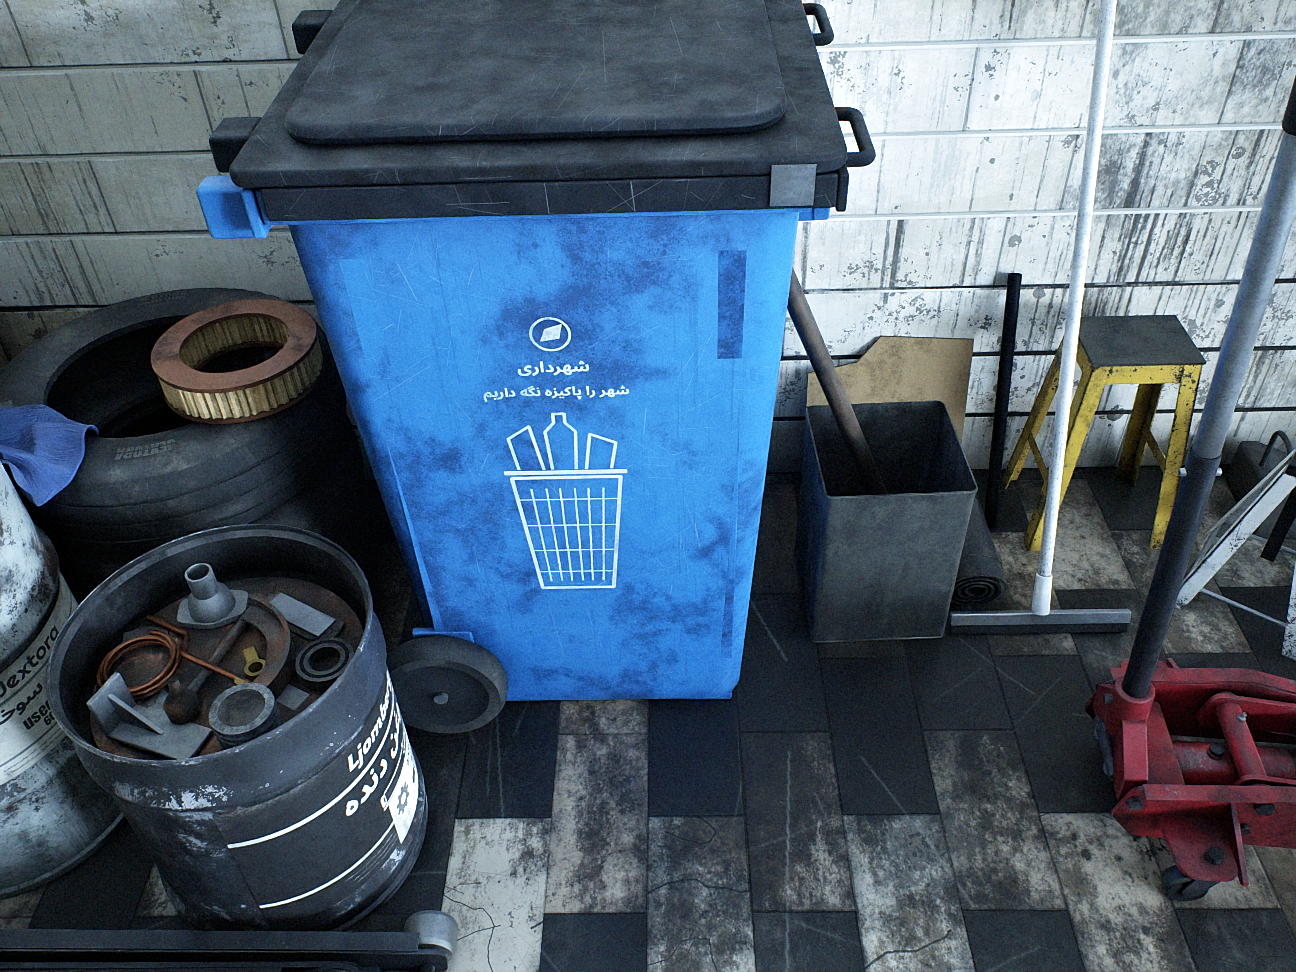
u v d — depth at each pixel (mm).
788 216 1186
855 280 1927
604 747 1737
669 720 1773
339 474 1797
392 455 1415
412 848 1588
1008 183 1805
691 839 1611
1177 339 1841
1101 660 1838
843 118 1249
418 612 1968
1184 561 1307
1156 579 1343
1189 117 1729
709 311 1257
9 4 1631
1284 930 1482
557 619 1644
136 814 1312
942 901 1527
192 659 1366
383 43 1317
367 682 1361
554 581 1584
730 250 1201
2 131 1761
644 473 1434
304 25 1458
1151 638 1398
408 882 1574
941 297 1948
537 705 1804
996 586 1923
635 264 1214
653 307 1253
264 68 1690
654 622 1648
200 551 1486
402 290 1240
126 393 1917
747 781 1682
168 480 1536
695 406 1355
